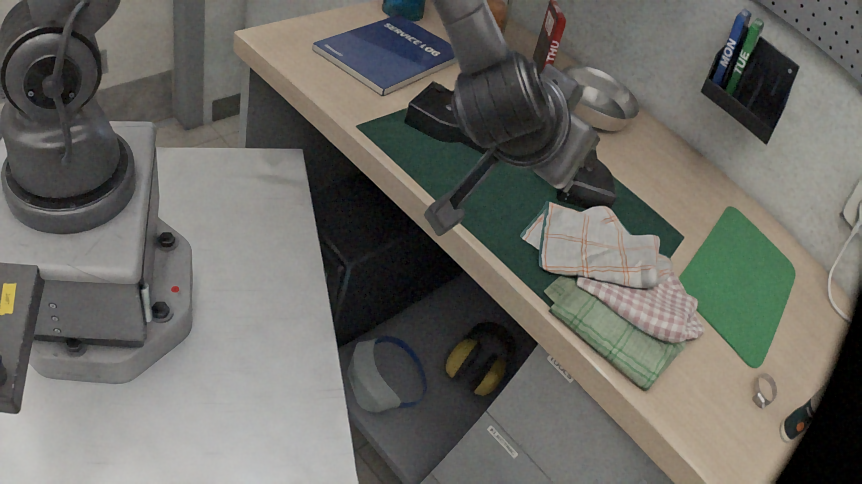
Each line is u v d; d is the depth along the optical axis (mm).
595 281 509
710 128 725
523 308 536
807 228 555
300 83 821
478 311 1201
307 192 802
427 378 1064
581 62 950
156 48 2009
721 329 465
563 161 373
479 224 614
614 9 852
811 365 389
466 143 724
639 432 406
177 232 669
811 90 523
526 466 590
